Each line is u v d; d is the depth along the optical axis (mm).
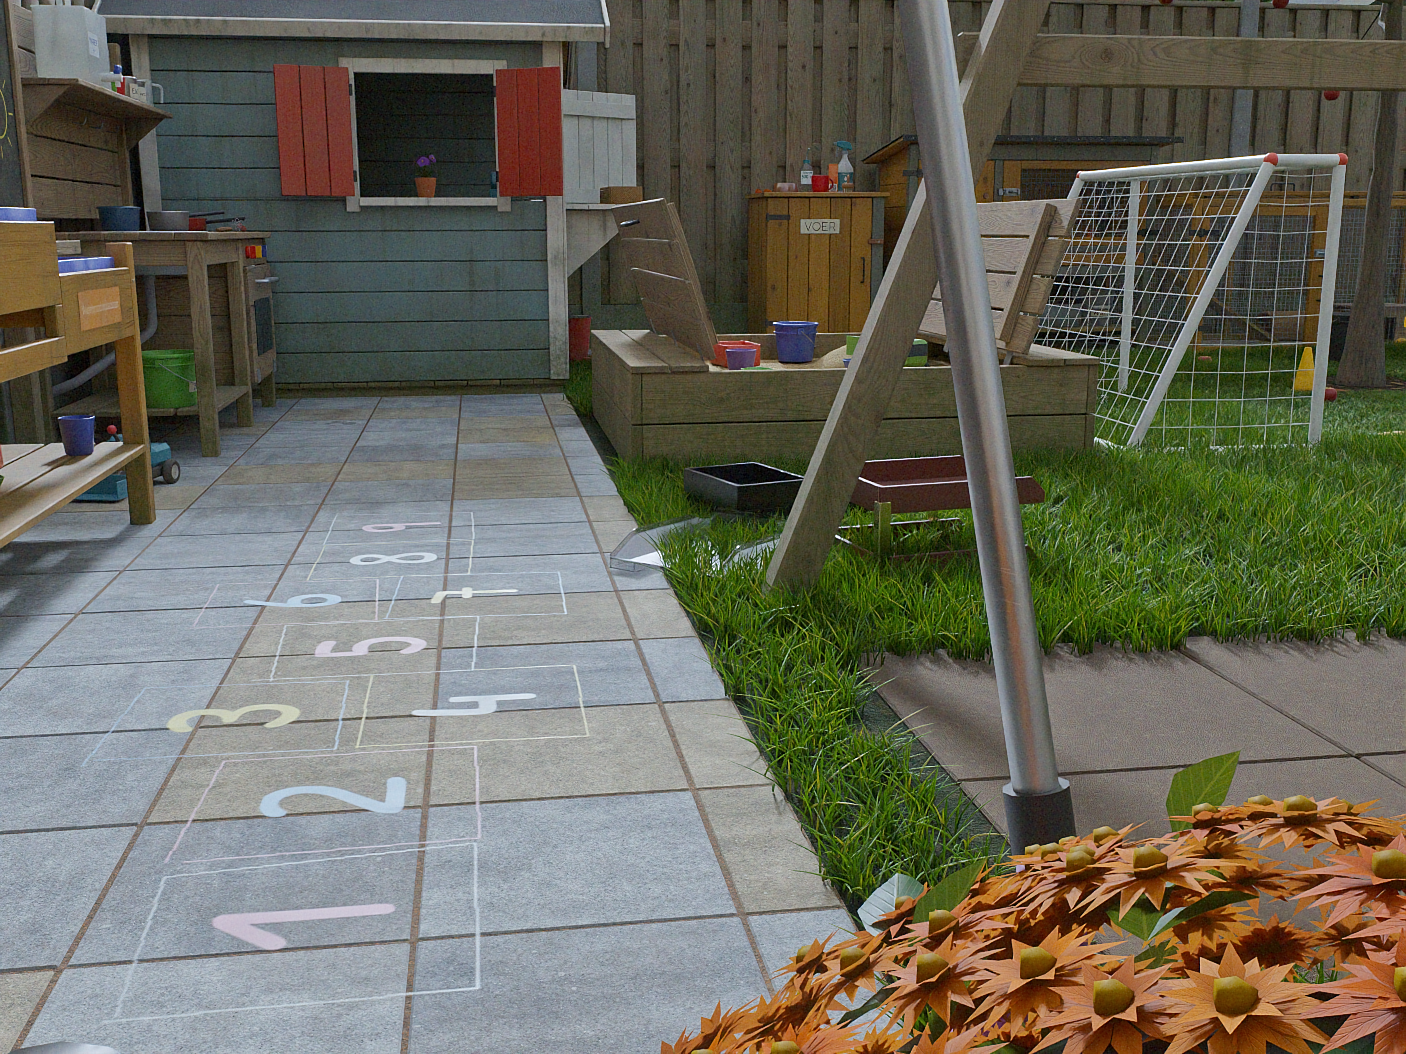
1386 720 1792
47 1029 1111
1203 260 6763
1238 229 3725
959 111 788
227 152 5027
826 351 4826
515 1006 1141
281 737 1750
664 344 4144
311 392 5266
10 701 1884
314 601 2388
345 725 1792
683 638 2168
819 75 7375
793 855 1417
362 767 1652
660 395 3534
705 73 7253
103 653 2100
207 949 1235
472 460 3839
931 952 261
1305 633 2131
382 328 5239
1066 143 6922
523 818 1507
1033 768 812
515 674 1996
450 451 3997
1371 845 345
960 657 2050
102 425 4431
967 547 2628
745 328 7571
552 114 4995
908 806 1544
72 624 2254
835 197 7064
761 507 2858
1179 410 4488
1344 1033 195
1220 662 2032
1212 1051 201
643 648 2117
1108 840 297
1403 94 7860
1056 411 3706
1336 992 202
